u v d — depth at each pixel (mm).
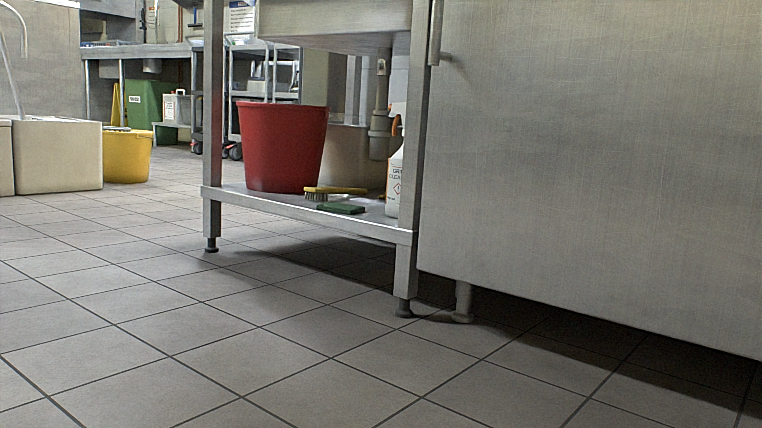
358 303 1320
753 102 784
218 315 1193
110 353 987
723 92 805
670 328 881
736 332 826
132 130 3097
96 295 1267
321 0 1420
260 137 1553
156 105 5288
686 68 831
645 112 872
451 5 1063
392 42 1491
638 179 888
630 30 873
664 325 886
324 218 1353
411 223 1199
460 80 1068
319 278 1495
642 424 860
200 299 1282
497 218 1049
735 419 892
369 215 1346
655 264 885
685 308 865
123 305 1216
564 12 933
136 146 2887
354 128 1709
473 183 1073
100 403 825
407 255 1214
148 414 804
